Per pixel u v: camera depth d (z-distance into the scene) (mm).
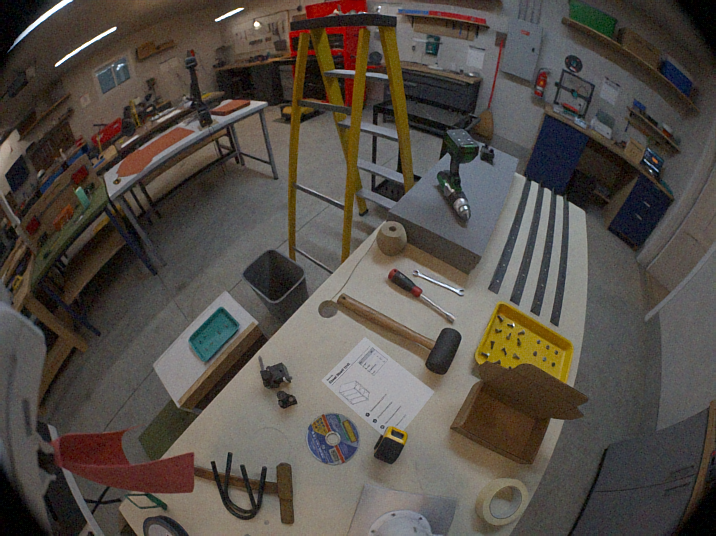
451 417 478
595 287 1568
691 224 937
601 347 1249
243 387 517
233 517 318
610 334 1298
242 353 951
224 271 1690
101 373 1102
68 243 867
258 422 469
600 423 926
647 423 723
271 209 2095
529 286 684
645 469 351
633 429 803
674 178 1108
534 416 435
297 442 448
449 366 516
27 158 1372
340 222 1977
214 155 2876
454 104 2507
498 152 1039
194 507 312
